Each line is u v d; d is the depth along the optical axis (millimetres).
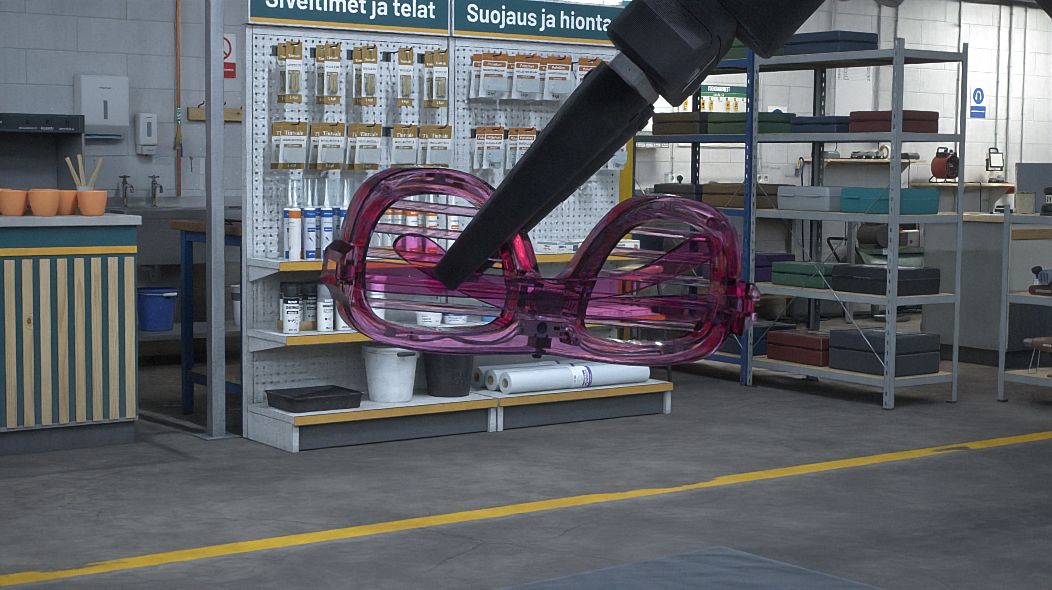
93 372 6660
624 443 6940
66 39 9398
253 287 6928
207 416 6999
